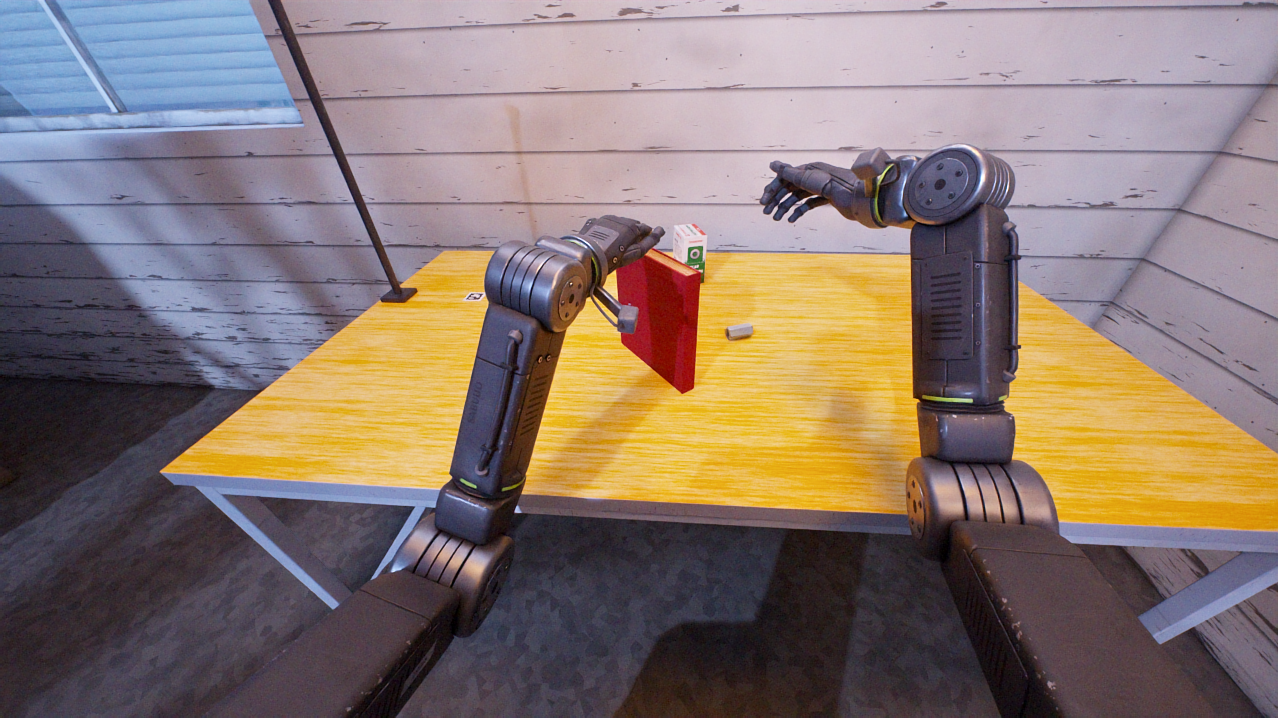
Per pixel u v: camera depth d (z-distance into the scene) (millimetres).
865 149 1067
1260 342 907
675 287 572
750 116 1047
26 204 1401
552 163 1162
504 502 386
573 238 400
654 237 490
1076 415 609
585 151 1135
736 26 942
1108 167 1035
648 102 1050
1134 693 188
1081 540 504
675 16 942
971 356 349
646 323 680
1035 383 671
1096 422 596
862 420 610
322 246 1392
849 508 491
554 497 517
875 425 601
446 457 569
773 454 561
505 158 1166
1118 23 873
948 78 961
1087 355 731
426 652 308
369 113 1127
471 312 908
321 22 1011
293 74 1086
